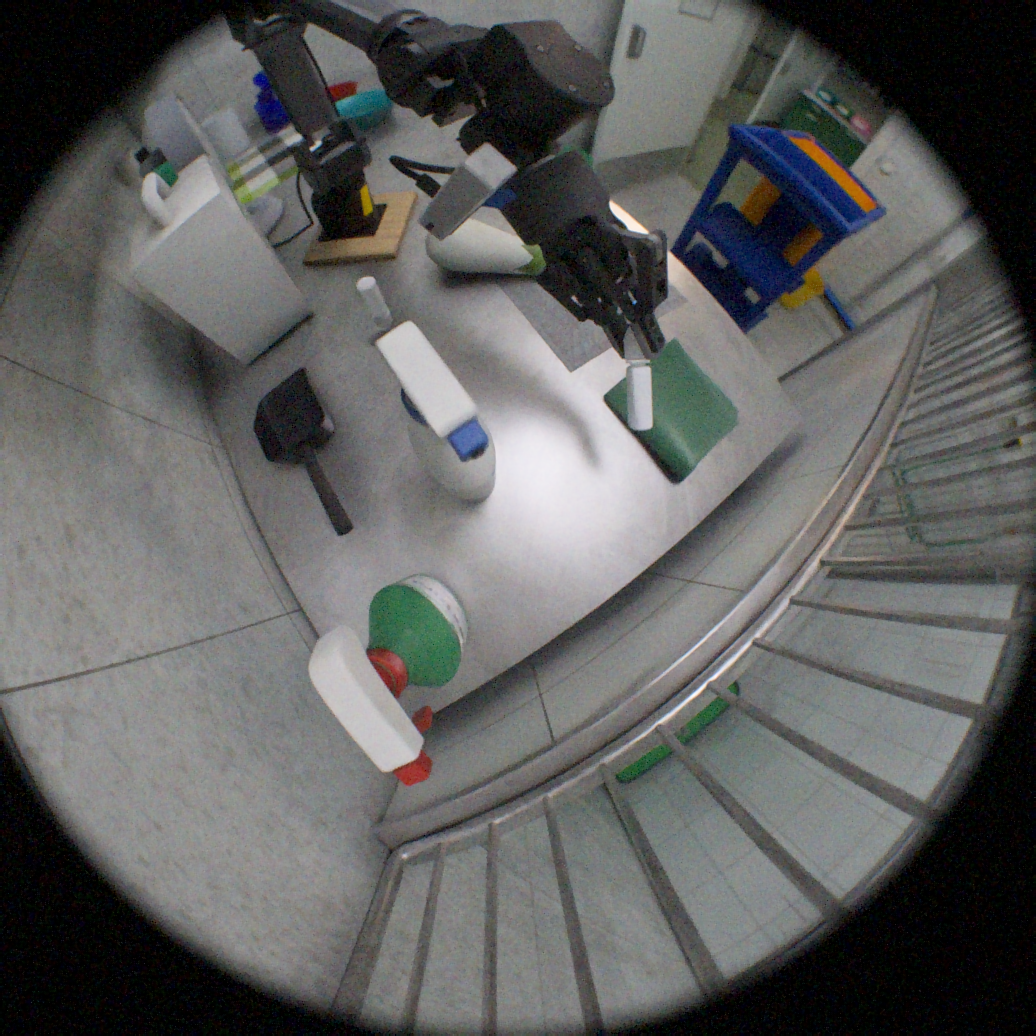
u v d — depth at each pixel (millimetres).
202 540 279
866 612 141
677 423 396
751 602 236
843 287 1222
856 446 264
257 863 107
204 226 207
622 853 647
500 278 434
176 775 111
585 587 383
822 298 1408
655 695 228
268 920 73
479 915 194
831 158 592
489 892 126
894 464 214
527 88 105
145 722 117
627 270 231
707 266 1408
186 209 185
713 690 204
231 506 361
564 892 108
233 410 411
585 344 421
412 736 150
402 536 390
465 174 141
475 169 137
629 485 398
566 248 227
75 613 107
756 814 590
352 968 66
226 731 174
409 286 433
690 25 460
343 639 160
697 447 390
